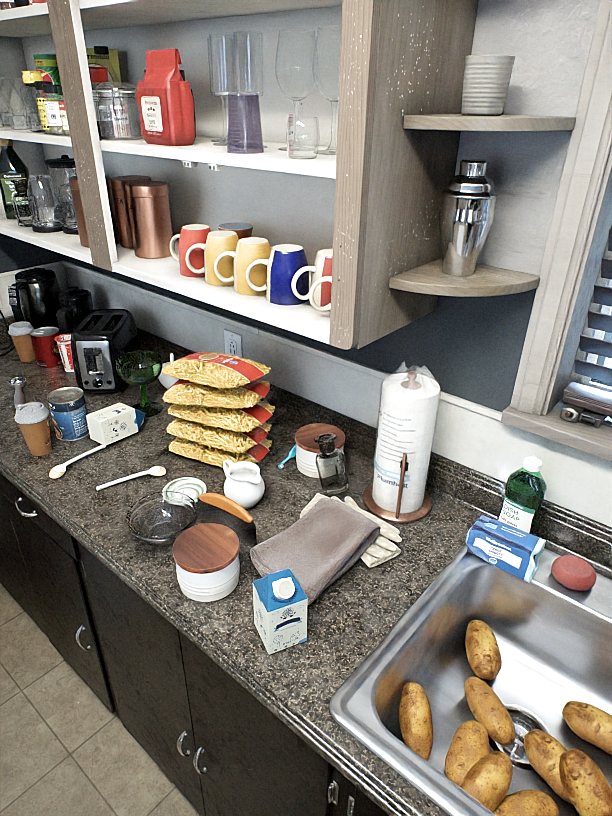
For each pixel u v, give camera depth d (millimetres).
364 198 823
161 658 1172
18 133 1434
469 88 824
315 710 820
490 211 896
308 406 1467
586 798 807
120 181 1374
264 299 1110
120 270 1321
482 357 1101
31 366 1829
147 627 1158
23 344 1820
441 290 917
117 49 1458
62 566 1411
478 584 1092
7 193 1727
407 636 929
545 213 928
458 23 856
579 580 1001
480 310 1067
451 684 1047
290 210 1275
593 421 1011
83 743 1672
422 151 898
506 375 1081
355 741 781
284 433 1485
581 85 830
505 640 1116
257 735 986
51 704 1777
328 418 1432
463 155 981
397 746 773
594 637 991
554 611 1028
